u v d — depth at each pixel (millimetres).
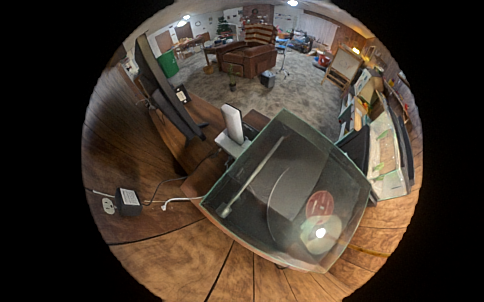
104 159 71
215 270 132
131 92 545
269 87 1596
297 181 264
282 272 231
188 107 711
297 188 258
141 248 53
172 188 347
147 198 175
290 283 158
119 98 228
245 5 1437
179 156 575
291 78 1751
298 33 2147
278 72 1820
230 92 1571
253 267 216
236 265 191
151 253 63
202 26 2607
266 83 1528
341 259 290
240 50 1368
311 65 2136
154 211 165
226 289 84
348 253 284
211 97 1544
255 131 360
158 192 243
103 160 66
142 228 92
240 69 1433
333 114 1448
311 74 1896
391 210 164
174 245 128
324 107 1491
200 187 327
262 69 1538
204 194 320
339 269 222
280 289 121
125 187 117
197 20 1952
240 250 289
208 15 1966
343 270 187
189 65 2216
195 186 328
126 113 293
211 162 356
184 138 616
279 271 234
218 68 1930
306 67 2035
